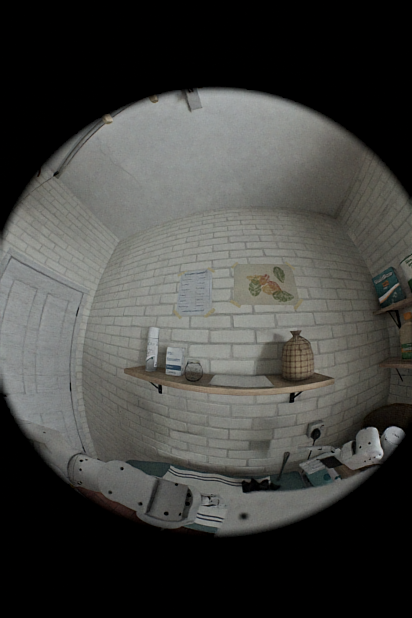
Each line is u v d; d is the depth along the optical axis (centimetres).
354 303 44.3
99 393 56.8
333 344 42.4
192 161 45.7
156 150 31.6
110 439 42.3
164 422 45.5
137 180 52.0
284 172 46.2
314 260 57.3
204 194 75.5
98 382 59.4
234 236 73.9
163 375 42.3
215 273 66.6
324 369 40.2
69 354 57.7
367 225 33.4
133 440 42.1
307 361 33.0
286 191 62.3
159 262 79.2
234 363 50.4
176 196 75.3
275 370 45.8
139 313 68.6
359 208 32.9
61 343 51.6
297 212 73.7
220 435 39.8
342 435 22.2
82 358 70.4
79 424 39.3
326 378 28.0
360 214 35.0
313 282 53.8
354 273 48.7
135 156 30.9
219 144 32.7
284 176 49.6
